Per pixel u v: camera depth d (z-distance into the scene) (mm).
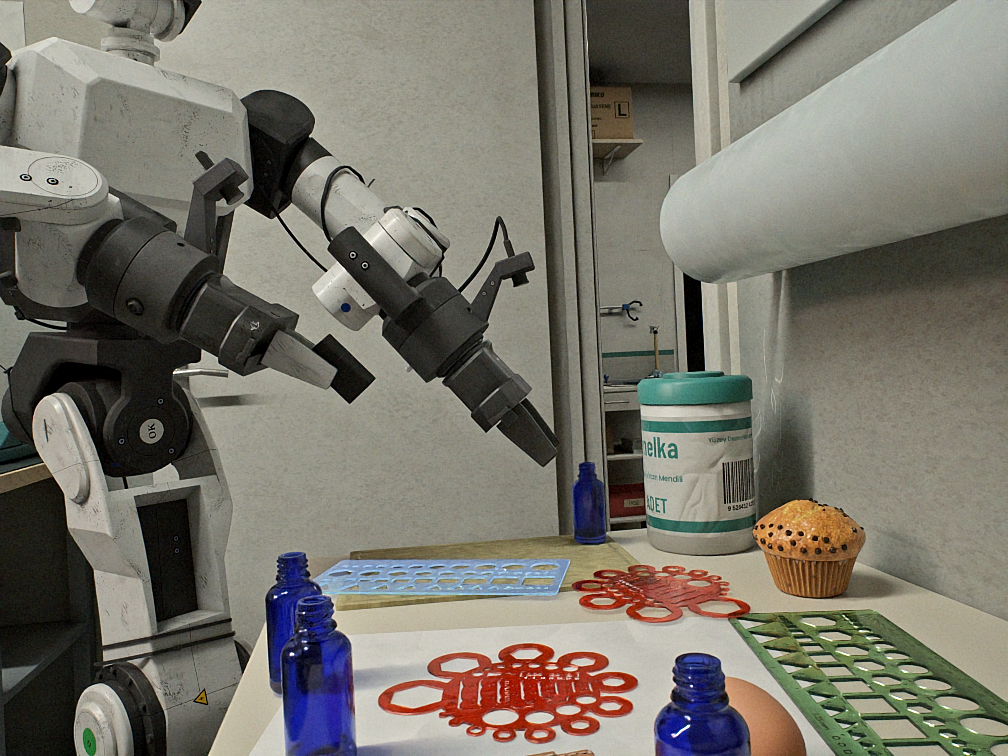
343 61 1727
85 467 875
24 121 806
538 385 1790
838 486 708
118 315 645
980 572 547
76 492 876
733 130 873
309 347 692
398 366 1746
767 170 533
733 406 722
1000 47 337
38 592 1744
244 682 477
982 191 387
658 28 3831
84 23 1758
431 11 1753
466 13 1764
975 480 546
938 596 577
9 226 601
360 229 1050
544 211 1836
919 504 604
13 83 821
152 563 932
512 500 1783
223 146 945
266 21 1704
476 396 748
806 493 761
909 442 611
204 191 647
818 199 490
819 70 706
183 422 973
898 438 624
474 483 1771
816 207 497
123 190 853
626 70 4364
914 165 405
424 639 536
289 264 1713
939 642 488
